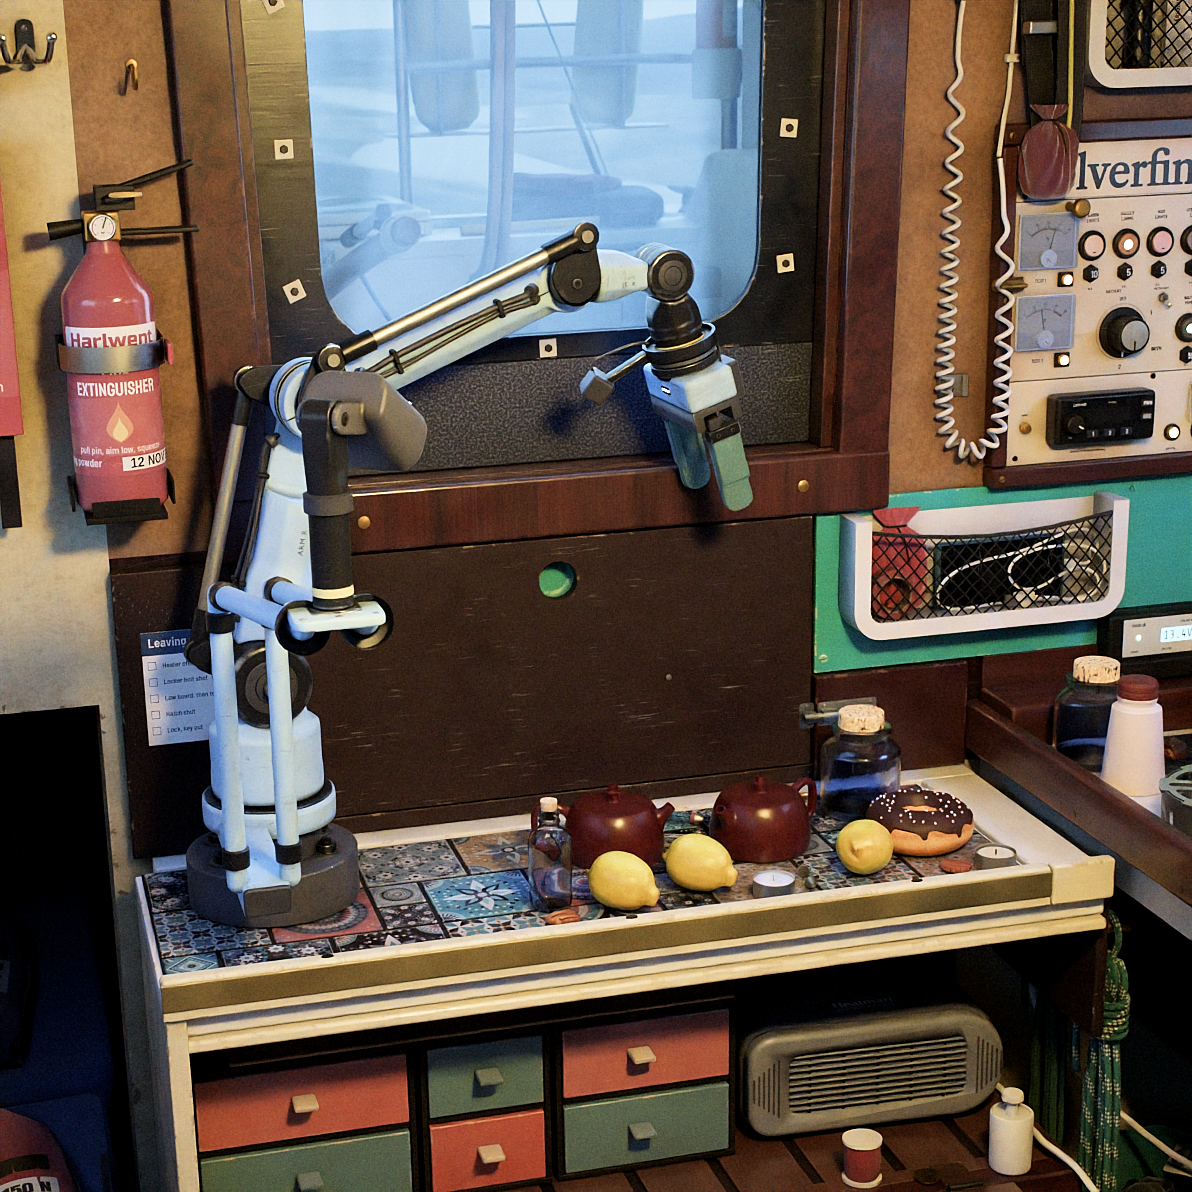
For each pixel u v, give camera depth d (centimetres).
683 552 212.7
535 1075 201.2
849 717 211.0
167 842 207.7
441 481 205.6
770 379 215.5
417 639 208.3
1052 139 206.5
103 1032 251.7
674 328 195.3
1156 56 212.4
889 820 202.5
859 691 221.6
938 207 211.3
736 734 219.5
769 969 192.2
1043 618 220.4
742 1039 209.8
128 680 202.5
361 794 211.2
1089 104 212.3
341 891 193.8
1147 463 221.5
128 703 203.1
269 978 179.6
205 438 199.7
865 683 221.5
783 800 203.2
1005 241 211.5
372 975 181.8
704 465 207.7
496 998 186.9
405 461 148.3
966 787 220.6
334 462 142.7
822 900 190.8
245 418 190.9
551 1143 203.8
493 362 208.2
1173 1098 247.3
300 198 199.4
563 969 188.0
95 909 305.3
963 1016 211.0
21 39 186.3
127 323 186.6
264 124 196.9
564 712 214.2
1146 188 214.3
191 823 207.8
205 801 193.7
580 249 186.7
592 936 185.9
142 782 205.5
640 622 213.6
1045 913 198.7
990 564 220.1
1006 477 217.9
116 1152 240.2
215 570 193.7
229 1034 181.7
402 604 207.0
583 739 215.4
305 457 143.0
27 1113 233.5
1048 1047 222.5
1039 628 225.8
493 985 186.8
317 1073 195.6
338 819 211.6
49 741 354.3
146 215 193.0
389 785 211.7
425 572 206.7
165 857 208.2
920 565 218.6
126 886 209.6
